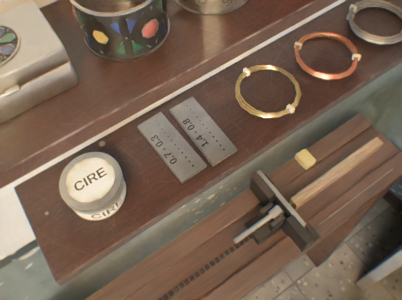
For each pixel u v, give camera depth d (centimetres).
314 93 65.0
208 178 57.5
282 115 62.9
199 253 96.8
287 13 38.5
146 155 60.1
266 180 99.9
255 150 59.7
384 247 176.2
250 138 60.9
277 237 98.0
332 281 169.5
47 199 57.0
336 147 109.7
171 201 55.8
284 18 38.3
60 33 38.5
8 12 33.7
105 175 53.4
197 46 36.7
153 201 56.0
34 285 85.4
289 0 39.5
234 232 99.3
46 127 32.5
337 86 65.6
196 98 65.6
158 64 35.7
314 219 98.9
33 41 31.6
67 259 52.1
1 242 66.8
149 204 55.8
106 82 34.8
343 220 99.3
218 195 113.8
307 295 167.0
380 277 147.9
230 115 63.4
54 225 54.8
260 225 93.9
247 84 66.7
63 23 39.3
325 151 109.2
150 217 54.7
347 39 70.1
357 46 70.2
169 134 61.2
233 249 96.2
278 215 94.9
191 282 93.2
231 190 117.4
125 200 56.3
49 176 59.0
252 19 38.3
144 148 60.8
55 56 31.2
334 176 102.4
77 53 36.9
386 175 104.4
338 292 167.0
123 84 34.6
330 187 104.6
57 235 54.0
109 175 53.4
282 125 61.9
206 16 38.8
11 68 30.1
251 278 91.9
